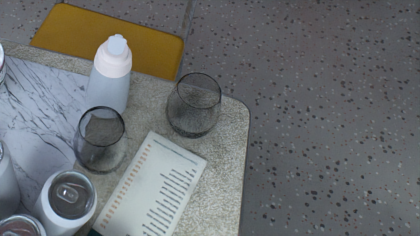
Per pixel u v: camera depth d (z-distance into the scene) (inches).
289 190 59.32
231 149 30.65
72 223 22.02
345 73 70.16
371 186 60.00
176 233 27.44
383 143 63.55
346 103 67.07
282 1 78.73
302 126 64.71
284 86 68.55
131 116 31.95
